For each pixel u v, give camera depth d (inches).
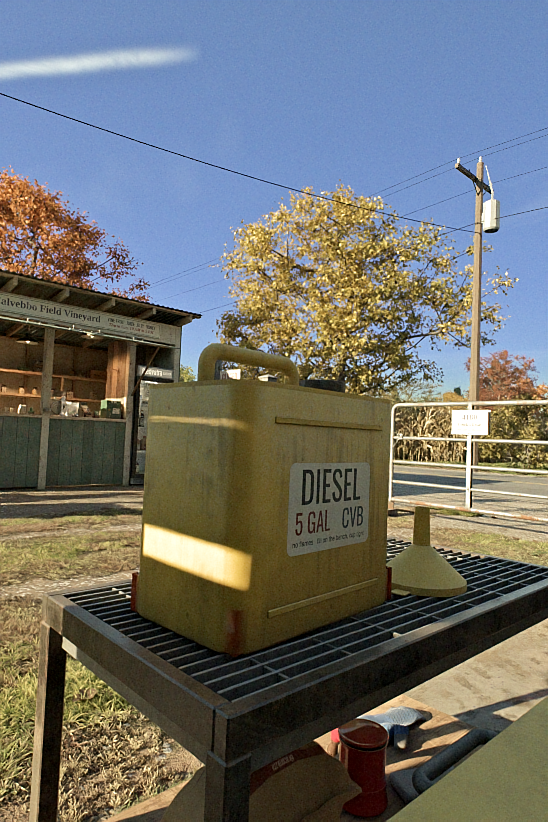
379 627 27.48
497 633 33.39
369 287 842.16
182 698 19.94
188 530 24.90
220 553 23.32
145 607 26.86
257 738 18.80
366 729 35.67
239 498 23.21
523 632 84.06
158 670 21.35
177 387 26.20
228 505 23.29
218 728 18.28
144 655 22.65
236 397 23.47
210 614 23.47
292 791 28.70
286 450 24.77
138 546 135.43
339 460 27.79
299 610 25.41
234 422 23.43
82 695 57.12
